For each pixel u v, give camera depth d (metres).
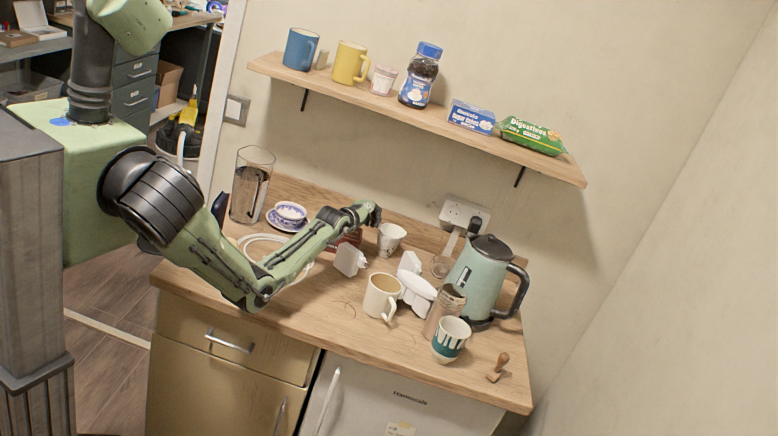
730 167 1.234
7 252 0.638
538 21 1.355
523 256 1.670
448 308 1.253
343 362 1.279
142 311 2.276
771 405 0.870
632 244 1.599
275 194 1.677
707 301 1.161
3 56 2.094
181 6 3.386
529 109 1.464
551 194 1.566
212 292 1.207
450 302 1.243
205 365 1.326
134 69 2.917
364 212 1.370
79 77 0.726
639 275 1.525
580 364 1.707
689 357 1.156
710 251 1.213
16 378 0.749
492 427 1.313
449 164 1.569
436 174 1.588
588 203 1.561
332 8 1.412
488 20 1.372
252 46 1.487
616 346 1.515
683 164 1.465
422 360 1.238
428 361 1.241
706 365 1.086
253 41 1.480
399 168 1.596
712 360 1.072
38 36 2.378
